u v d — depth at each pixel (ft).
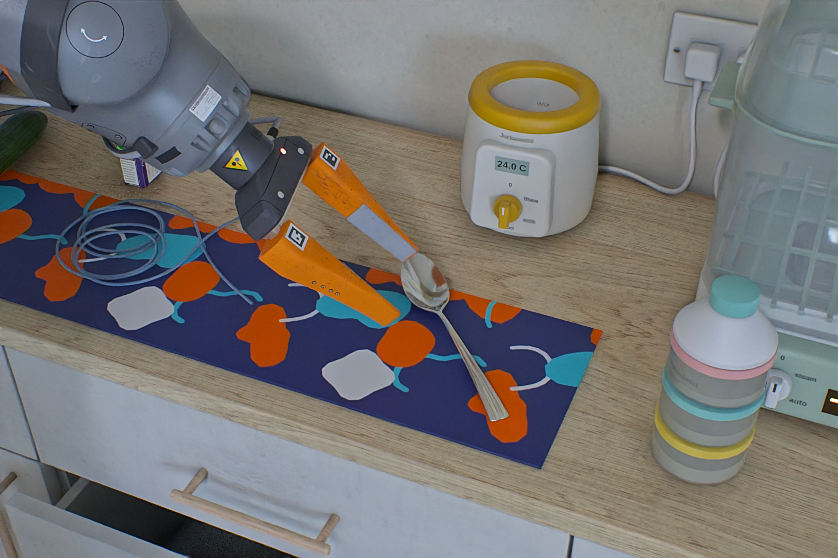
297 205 3.591
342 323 3.096
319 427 2.788
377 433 2.773
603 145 3.762
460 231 3.480
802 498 2.613
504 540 2.750
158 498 3.313
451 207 3.588
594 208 3.589
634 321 3.131
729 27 3.313
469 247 3.411
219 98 2.616
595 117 3.272
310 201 3.610
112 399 3.098
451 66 3.824
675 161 3.685
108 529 3.278
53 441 3.369
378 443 2.745
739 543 2.505
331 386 2.891
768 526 2.545
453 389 2.885
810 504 2.598
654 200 3.629
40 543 3.409
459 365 2.960
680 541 2.508
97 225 3.471
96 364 3.004
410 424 2.782
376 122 4.028
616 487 2.636
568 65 3.637
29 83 2.387
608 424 2.804
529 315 3.130
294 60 4.086
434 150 3.873
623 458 2.711
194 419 2.991
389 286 3.232
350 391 2.876
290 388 2.888
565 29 3.565
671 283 3.273
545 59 3.659
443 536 2.843
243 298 3.183
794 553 2.483
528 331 3.074
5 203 3.566
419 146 3.894
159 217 3.479
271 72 4.164
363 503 2.901
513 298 3.211
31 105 2.457
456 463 2.694
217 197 3.625
